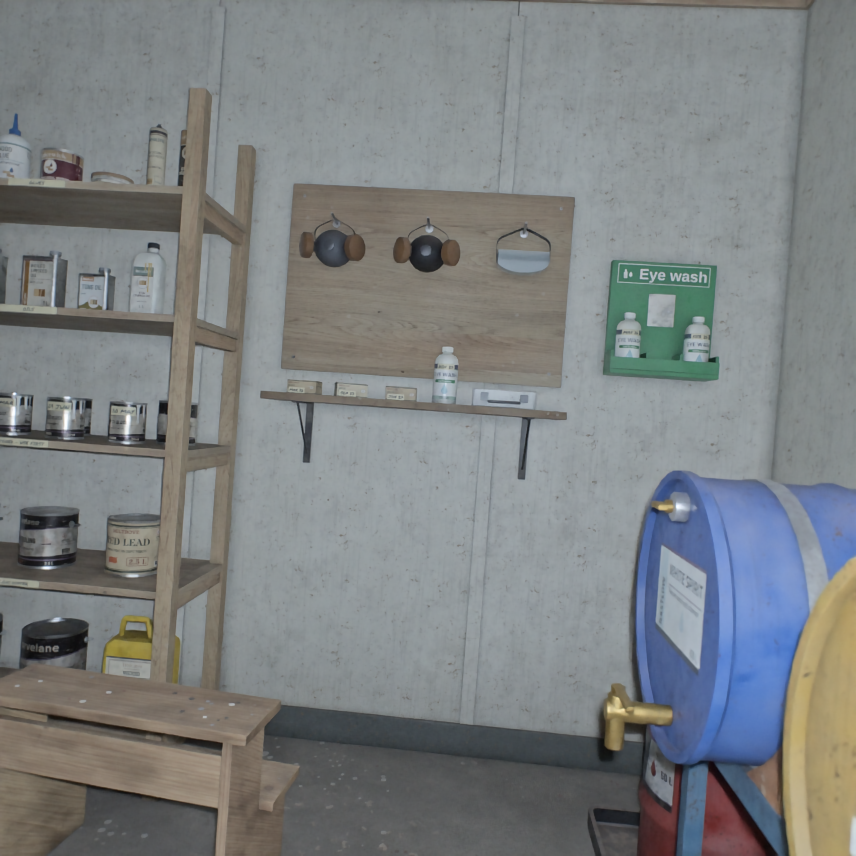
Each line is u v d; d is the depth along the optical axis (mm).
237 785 1354
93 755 1367
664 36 2161
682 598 921
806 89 2097
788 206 2138
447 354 2086
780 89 2137
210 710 1401
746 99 2144
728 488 878
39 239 2313
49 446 1853
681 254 2162
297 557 2257
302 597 2257
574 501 2191
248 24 2257
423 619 2229
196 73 2270
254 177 2259
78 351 2306
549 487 2197
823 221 1930
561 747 2184
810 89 2070
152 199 1895
